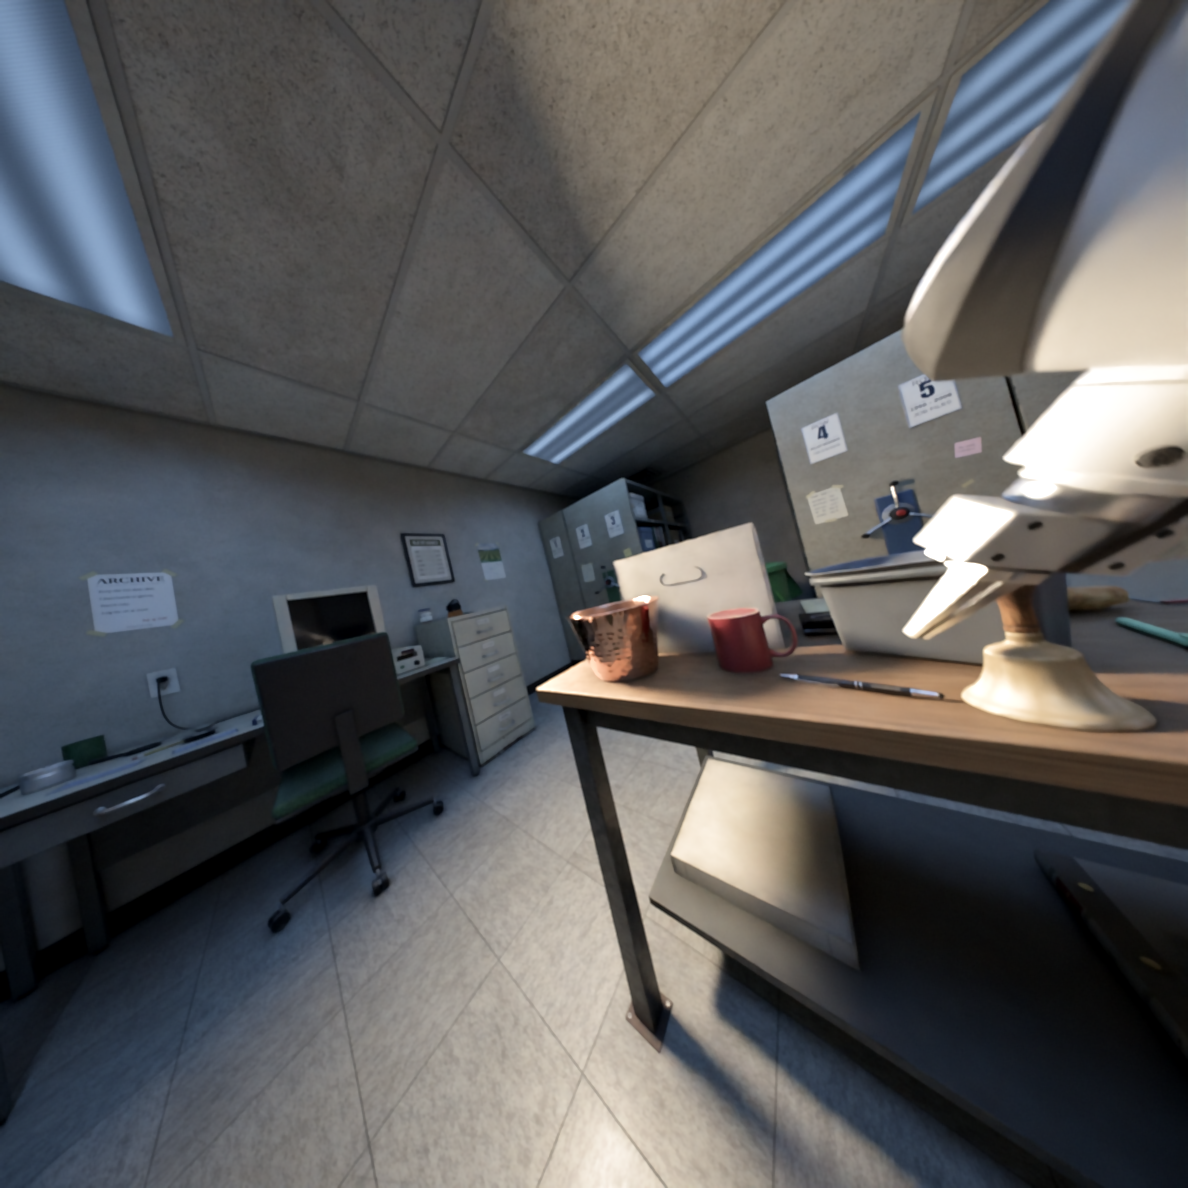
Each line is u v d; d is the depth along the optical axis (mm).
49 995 919
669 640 632
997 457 1288
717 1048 530
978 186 1240
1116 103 99
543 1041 586
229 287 1007
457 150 826
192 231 862
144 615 1273
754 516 3460
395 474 2239
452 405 1802
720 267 1331
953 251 136
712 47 755
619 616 493
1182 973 364
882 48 819
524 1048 583
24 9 542
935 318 145
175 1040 728
